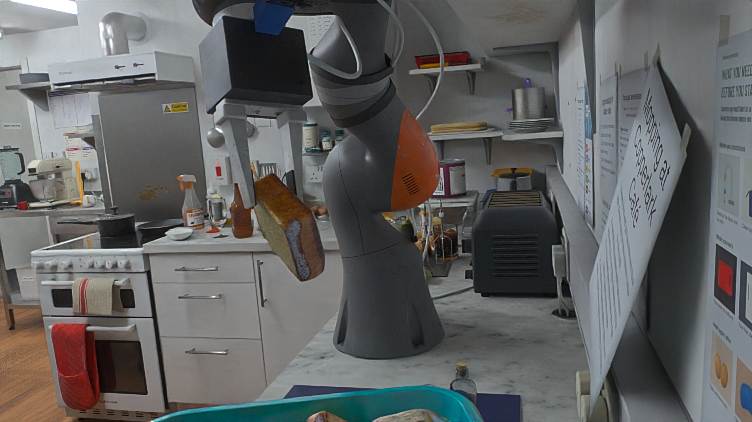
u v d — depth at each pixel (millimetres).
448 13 2671
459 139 2753
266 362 2539
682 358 520
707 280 438
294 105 544
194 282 2561
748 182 343
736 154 361
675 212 527
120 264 2561
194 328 2600
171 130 3107
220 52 504
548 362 1090
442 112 2751
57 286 2726
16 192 4352
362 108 1049
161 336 2688
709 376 419
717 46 394
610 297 596
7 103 5496
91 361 2712
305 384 1074
